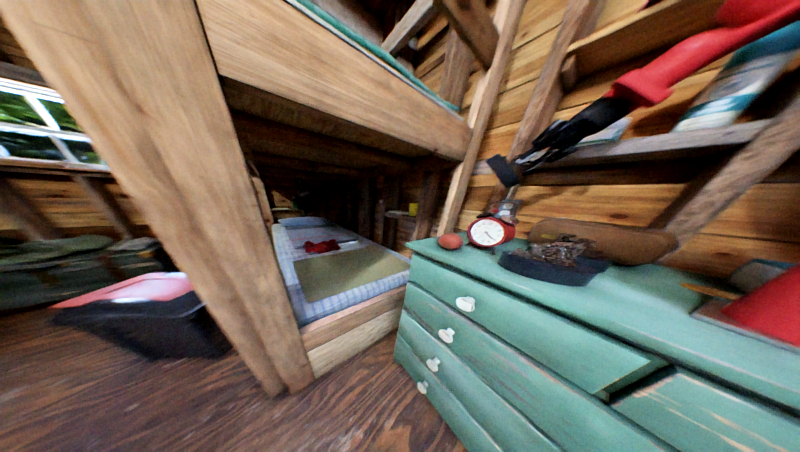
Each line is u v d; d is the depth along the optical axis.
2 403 0.537
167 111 0.194
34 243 0.909
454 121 0.481
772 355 0.146
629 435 0.191
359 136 0.567
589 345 0.201
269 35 0.214
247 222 0.288
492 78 0.497
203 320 0.607
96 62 0.175
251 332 0.424
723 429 0.144
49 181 1.106
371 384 0.650
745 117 0.336
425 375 0.527
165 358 0.704
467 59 0.675
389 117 0.359
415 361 0.559
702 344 0.154
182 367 0.673
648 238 0.311
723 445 0.146
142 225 1.424
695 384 0.150
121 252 1.056
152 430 0.497
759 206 0.344
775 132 0.267
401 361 0.650
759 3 0.212
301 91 0.256
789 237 0.330
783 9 0.202
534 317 0.242
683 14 0.315
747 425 0.135
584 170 0.520
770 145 0.271
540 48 0.536
